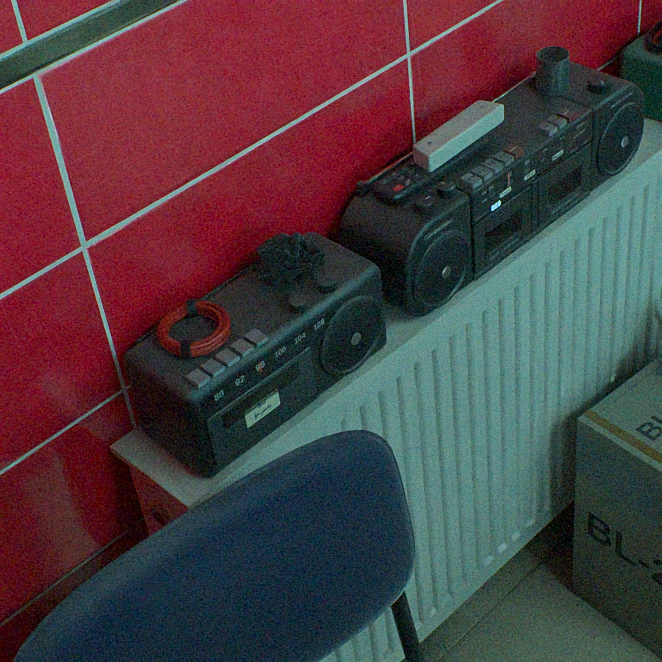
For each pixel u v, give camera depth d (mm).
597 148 1709
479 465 1841
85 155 1280
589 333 1921
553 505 2080
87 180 1295
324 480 1278
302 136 1498
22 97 1199
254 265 1457
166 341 1378
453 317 1623
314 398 1487
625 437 1846
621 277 1917
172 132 1350
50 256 1302
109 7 1227
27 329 1321
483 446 1840
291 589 1308
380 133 1598
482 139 1603
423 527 1813
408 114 1623
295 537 1282
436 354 1637
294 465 1264
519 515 2012
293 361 1421
